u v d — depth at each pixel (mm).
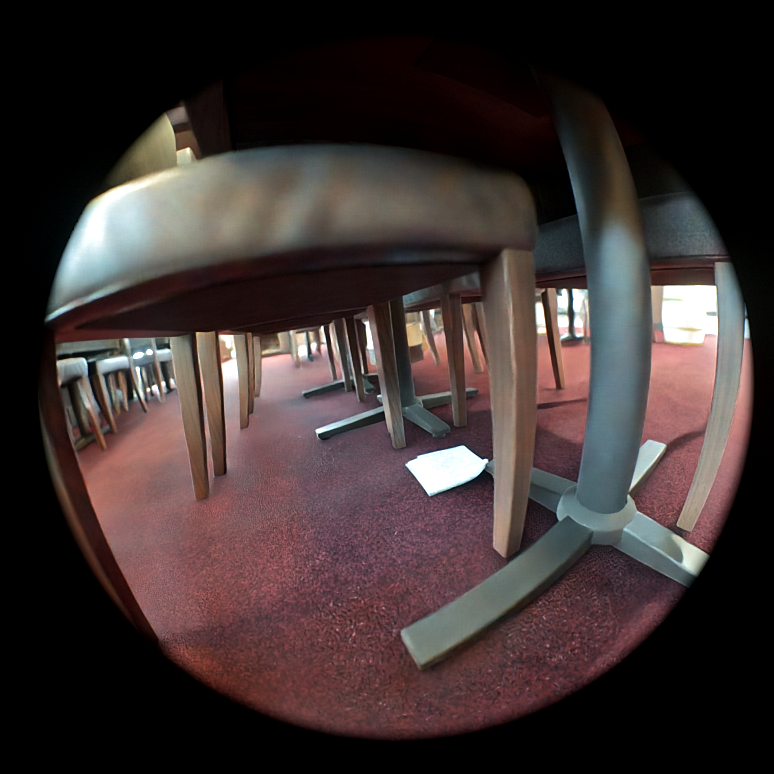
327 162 143
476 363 1383
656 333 2125
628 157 356
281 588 296
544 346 2027
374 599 278
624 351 223
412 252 189
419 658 178
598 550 273
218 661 171
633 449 240
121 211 100
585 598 214
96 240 97
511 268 216
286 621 244
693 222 162
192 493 538
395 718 129
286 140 364
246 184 130
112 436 1062
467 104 314
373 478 564
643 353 215
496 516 312
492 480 493
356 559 348
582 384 963
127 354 1263
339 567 334
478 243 196
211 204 124
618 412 240
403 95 291
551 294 835
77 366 717
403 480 543
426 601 267
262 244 145
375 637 225
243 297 221
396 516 435
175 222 118
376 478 563
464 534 370
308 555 359
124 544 330
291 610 261
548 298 833
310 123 331
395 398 652
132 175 196
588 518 276
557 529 285
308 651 206
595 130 162
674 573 168
